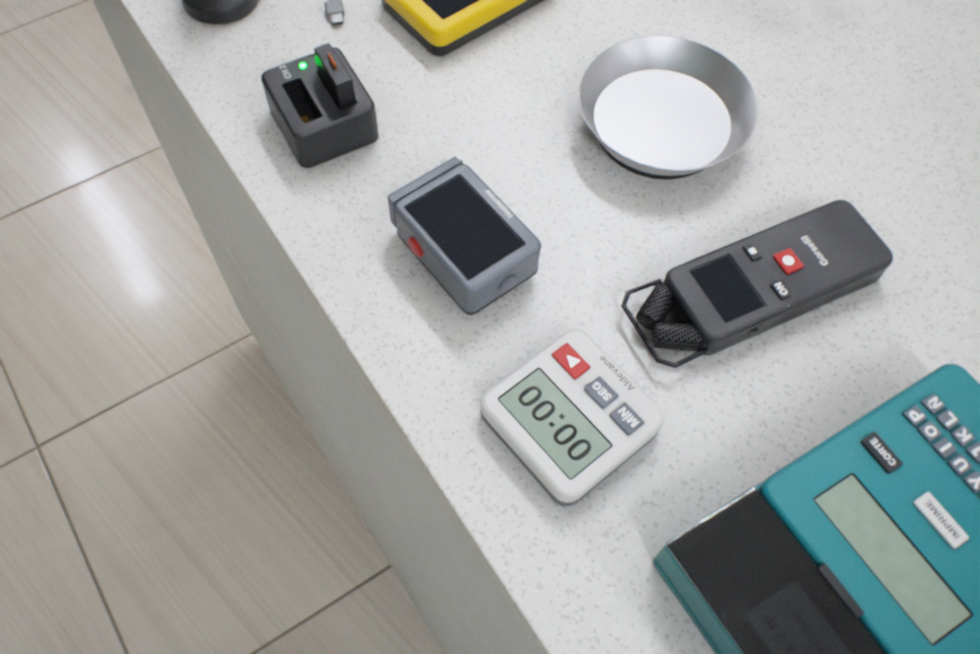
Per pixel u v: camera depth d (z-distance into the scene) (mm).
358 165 514
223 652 1191
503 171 512
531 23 572
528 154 518
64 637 1200
